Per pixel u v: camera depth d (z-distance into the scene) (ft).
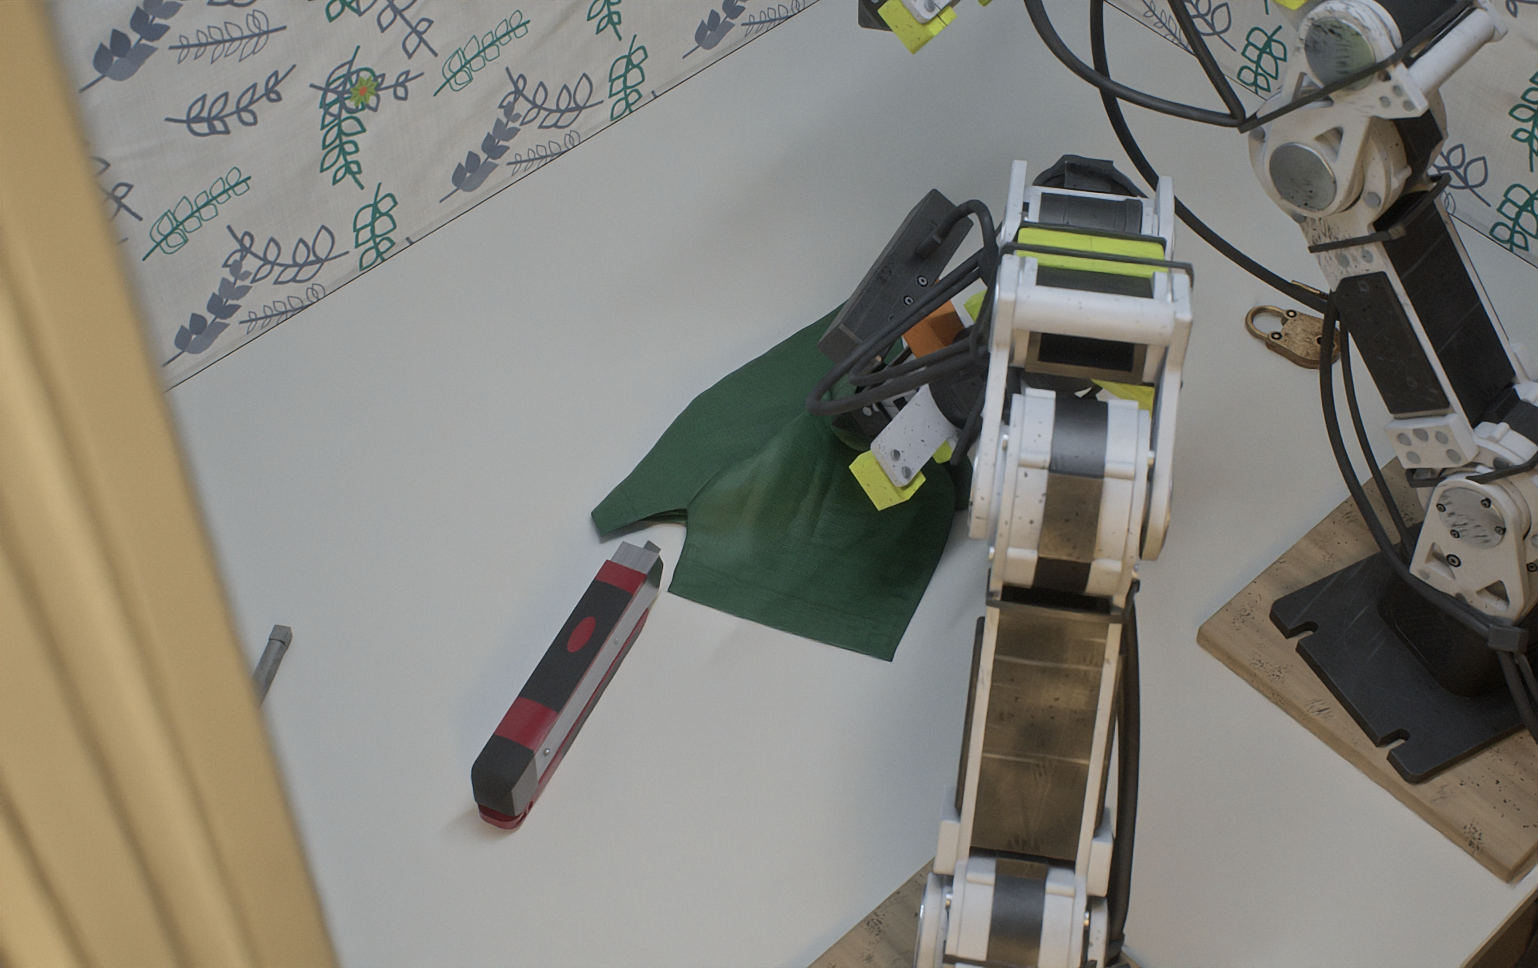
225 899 0.865
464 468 4.297
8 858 0.741
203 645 0.749
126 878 0.796
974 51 5.114
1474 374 3.592
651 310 4.573
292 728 3.910
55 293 0.611
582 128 4.879
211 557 0.726
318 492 4.256
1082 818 3.037
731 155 4.879
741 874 3.729
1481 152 4.620
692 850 3.758
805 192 4.805
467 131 4.614
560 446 4.334
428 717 3.926
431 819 3.793
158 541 0.702
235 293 4.401
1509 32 4.401
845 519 4.201
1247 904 3.699
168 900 0.864
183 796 0.813
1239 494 4.268
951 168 4.857
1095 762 3.018
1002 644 2.997
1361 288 3.531
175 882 0.860
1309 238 3.560
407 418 4.378
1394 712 3.855
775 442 4.170
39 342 0.619
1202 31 5.049
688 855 3.751
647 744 3.893
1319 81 3.306
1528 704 3.680
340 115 4.322
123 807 0.808
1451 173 4.713
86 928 0.796
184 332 4.362
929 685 3.978
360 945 3.639
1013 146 4.905
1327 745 3.902
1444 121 3.460
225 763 0.798
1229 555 4.173
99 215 0.606
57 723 0.718
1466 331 3.586
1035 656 2.995
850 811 3.809
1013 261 2.994
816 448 4.233
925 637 4.046
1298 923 3.677
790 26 5.167
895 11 3.660
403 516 4.219
